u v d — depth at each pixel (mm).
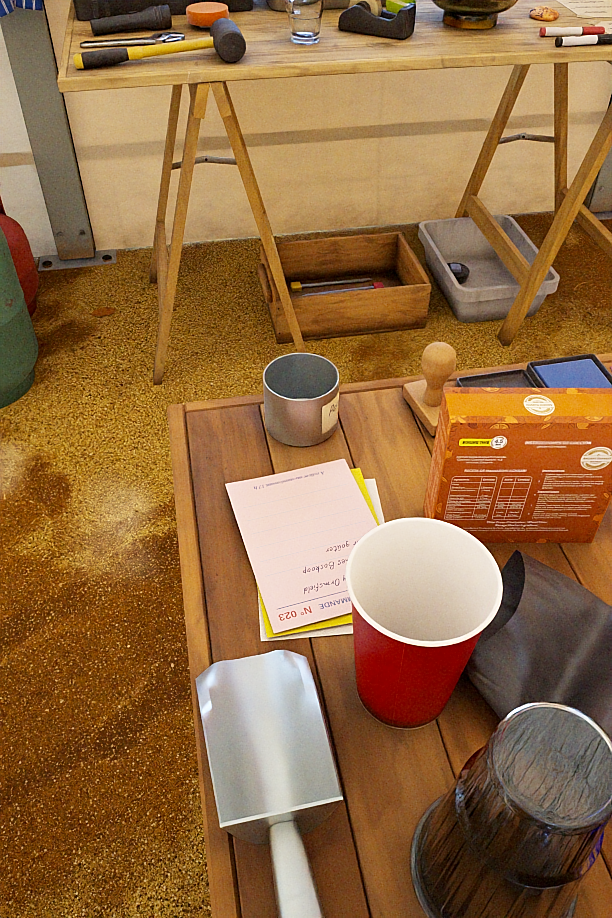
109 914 1064
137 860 1117
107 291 2218
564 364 723
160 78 1358
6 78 1978
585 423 495
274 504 605
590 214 2154
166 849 1128
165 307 1753
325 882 414
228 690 487
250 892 410
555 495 545
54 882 1094
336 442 666
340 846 428
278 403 631
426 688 429
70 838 1138
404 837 431
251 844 428
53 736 1253
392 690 436
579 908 404
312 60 1406
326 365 664
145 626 1407
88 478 1677
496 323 2107
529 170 2460
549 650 490
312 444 659
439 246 2307
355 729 478
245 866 420
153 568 1502
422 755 466
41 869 1106
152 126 2139
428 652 392
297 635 526
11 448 1745
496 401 509
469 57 1433
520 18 1622
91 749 1238
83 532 1567
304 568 560
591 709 452
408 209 2478
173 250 1653
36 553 1527
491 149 2142
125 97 2071
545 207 2569
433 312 2144
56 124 2036
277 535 582
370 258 2227
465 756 465
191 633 527
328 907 405
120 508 1614
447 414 506
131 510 1611
